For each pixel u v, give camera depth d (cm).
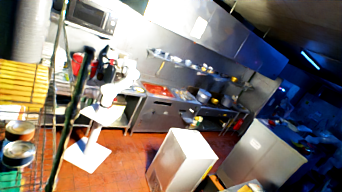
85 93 214.7
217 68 400.2
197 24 211.9
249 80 492.6
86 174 206.9
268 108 477.9
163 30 286.1
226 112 406.5
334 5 124.4
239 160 234.8
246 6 233.4
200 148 206.0
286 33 261.1
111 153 250.1
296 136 242.8
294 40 276.8
